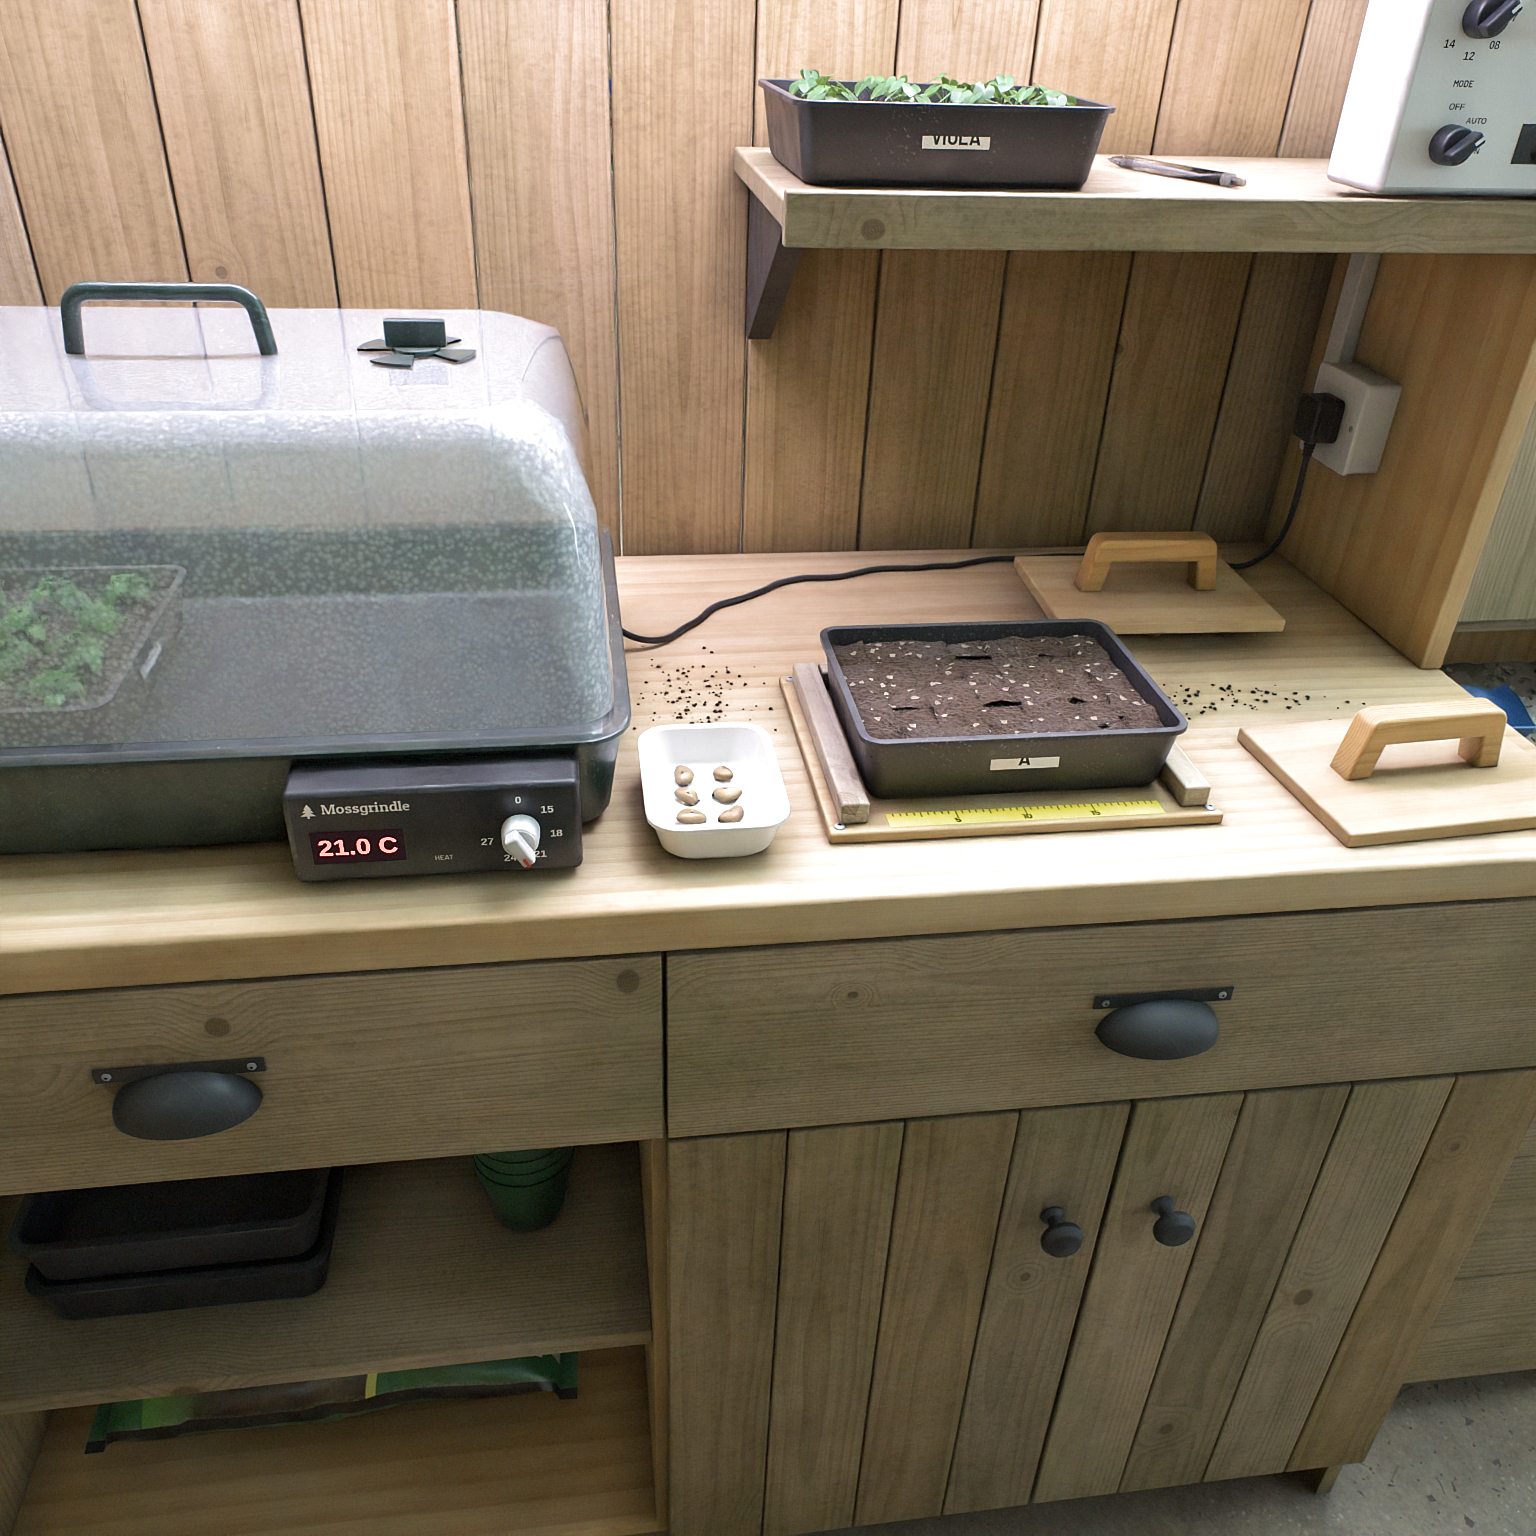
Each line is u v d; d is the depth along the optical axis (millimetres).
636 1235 1173
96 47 1016
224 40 1026
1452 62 890
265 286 1124
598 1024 859
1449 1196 1096
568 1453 1281
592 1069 880
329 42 1036
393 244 1120
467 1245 1158
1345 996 947
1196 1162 1025
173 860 841
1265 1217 1076
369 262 1125
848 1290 1049
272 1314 1094
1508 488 1304
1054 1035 926
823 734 957
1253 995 933
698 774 945
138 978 786
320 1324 1087
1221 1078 976
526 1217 1153
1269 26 1128
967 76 1115
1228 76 1145
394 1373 1263
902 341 1228
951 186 946
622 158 1110
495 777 803
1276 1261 1111
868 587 1252
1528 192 947
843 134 909
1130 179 1022
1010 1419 1184
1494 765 979
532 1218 1156
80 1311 1071
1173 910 878
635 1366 1362
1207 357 1279
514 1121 895
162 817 822
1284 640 1184
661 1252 1023
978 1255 1049
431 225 1117
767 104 1023
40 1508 1220
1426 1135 1048
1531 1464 1421
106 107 1038
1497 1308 1384
